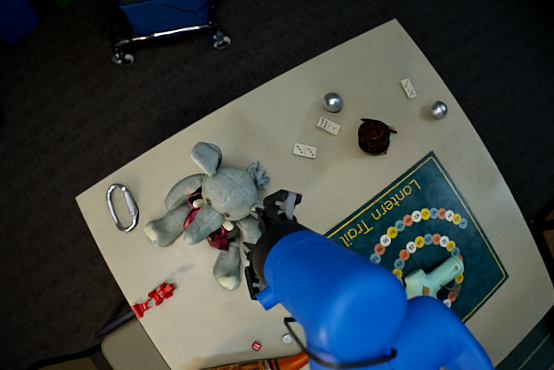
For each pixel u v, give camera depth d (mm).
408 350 271
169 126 1593
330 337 242
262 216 469
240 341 746
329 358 254
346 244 797
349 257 282
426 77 893
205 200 634
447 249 806
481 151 864
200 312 754
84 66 1629
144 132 1581
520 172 1654
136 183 800
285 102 855
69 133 1560
